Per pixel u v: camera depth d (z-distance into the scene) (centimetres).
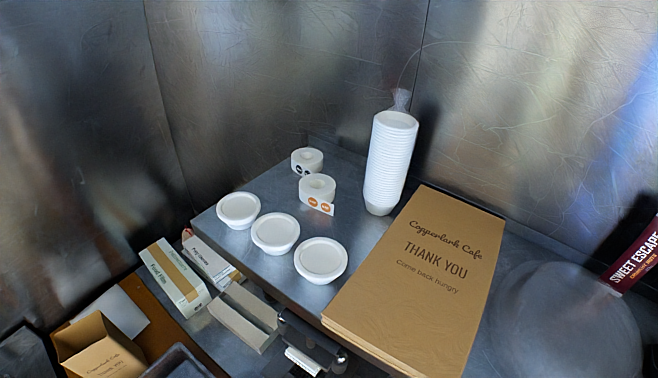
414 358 25.7
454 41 35.4
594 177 31.9
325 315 29.4
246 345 92.5
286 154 69.4
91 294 97.0
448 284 33.0
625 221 31.1
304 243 36.6
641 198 28.4
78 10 58.5
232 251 38.7
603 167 30.5
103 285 101.2
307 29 47.9
